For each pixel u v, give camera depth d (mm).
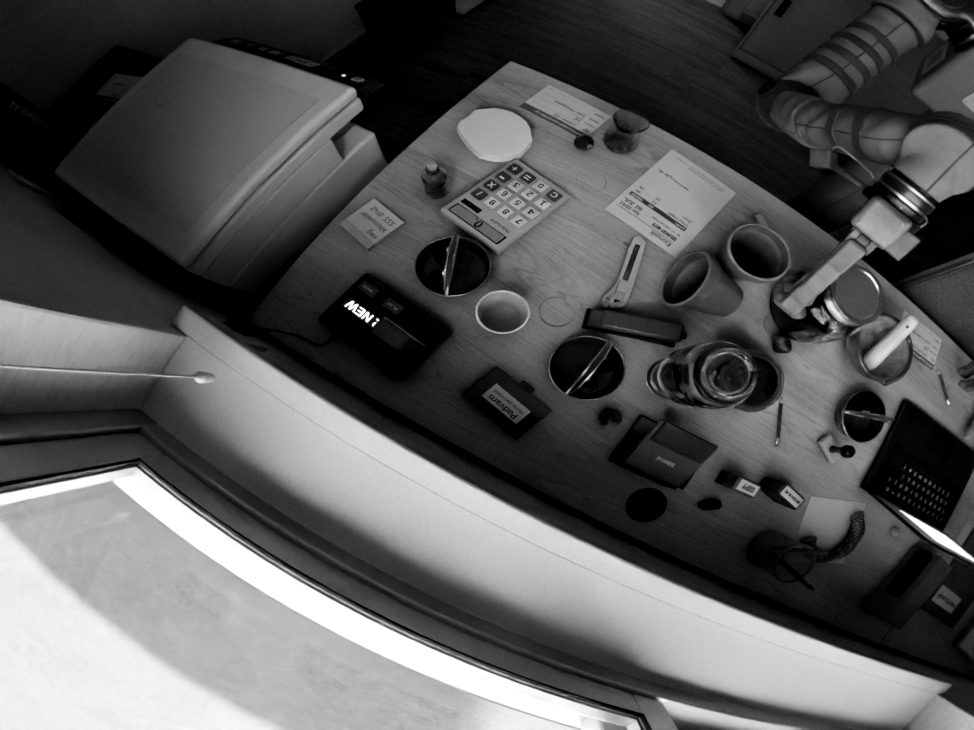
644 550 750
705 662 443
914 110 1308
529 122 780
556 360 747
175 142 552
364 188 758
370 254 749
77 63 671
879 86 1320
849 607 737
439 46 1574
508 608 441
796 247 784
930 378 780
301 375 648
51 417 295
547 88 787
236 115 559
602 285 761
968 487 768
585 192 773
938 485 747
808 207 1040
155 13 735
